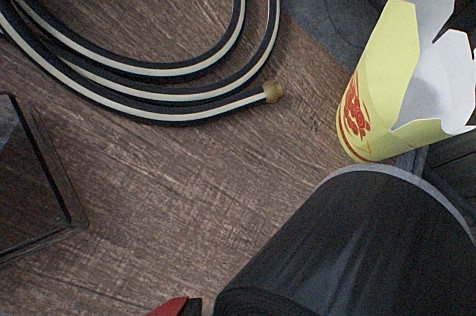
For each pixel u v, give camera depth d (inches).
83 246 7.55
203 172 9.29
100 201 7.86
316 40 12.34
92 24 8.31
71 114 7.79
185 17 9.66
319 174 11.48
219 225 9.32
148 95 8.35
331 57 12.59
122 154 8.25
